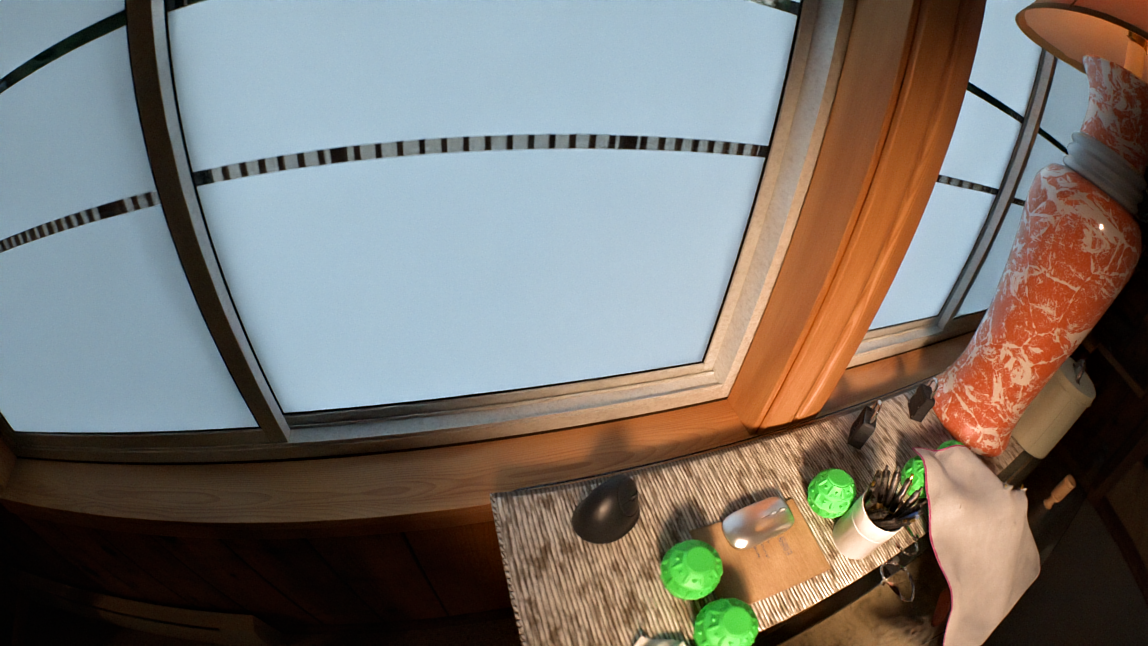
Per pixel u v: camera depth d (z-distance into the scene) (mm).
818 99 493
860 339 660
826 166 525
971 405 669
